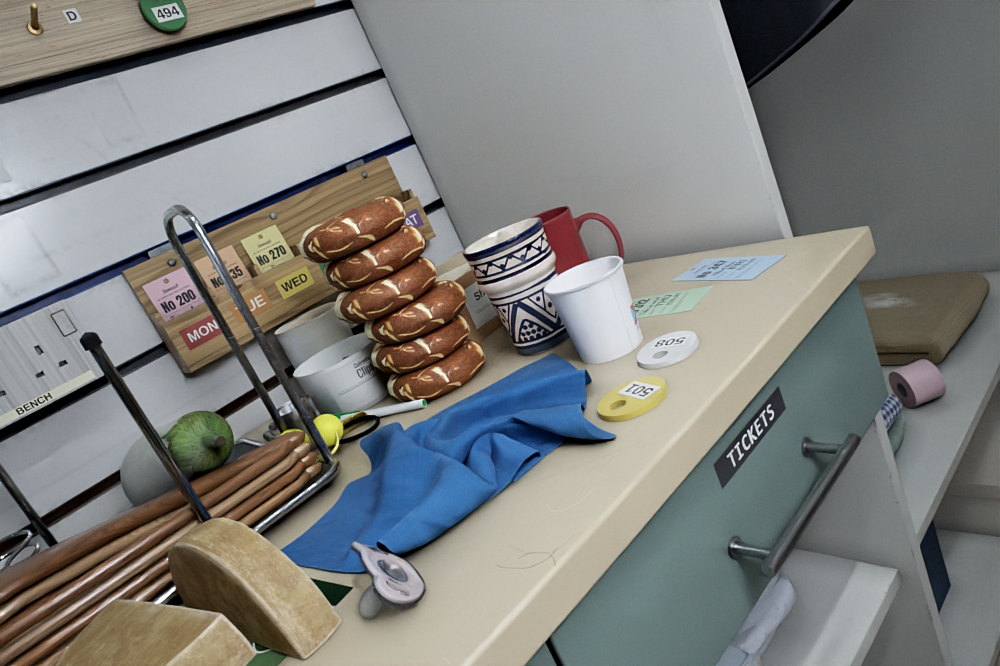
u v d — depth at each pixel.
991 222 1.367
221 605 0.401
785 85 1.508
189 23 0.798
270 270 0.820
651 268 0.752
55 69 0.711
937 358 1.179
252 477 0.524
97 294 0.739
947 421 1.044
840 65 1.413
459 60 0.861
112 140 0.755
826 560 0.778
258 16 0.850
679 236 0.767
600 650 0.381
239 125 0.859
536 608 0.337
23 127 0.703
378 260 0.600
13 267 0.693
